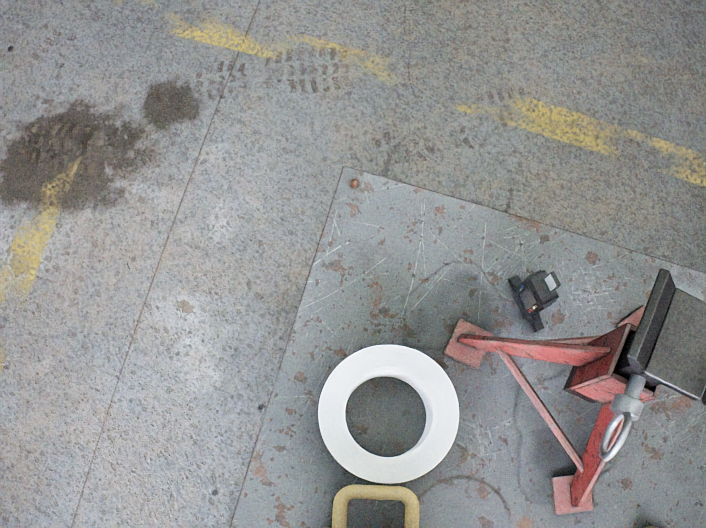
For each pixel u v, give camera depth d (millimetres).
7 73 1375
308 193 1326
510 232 770
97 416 1220
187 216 1310
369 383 729
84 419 1218
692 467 712
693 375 458
